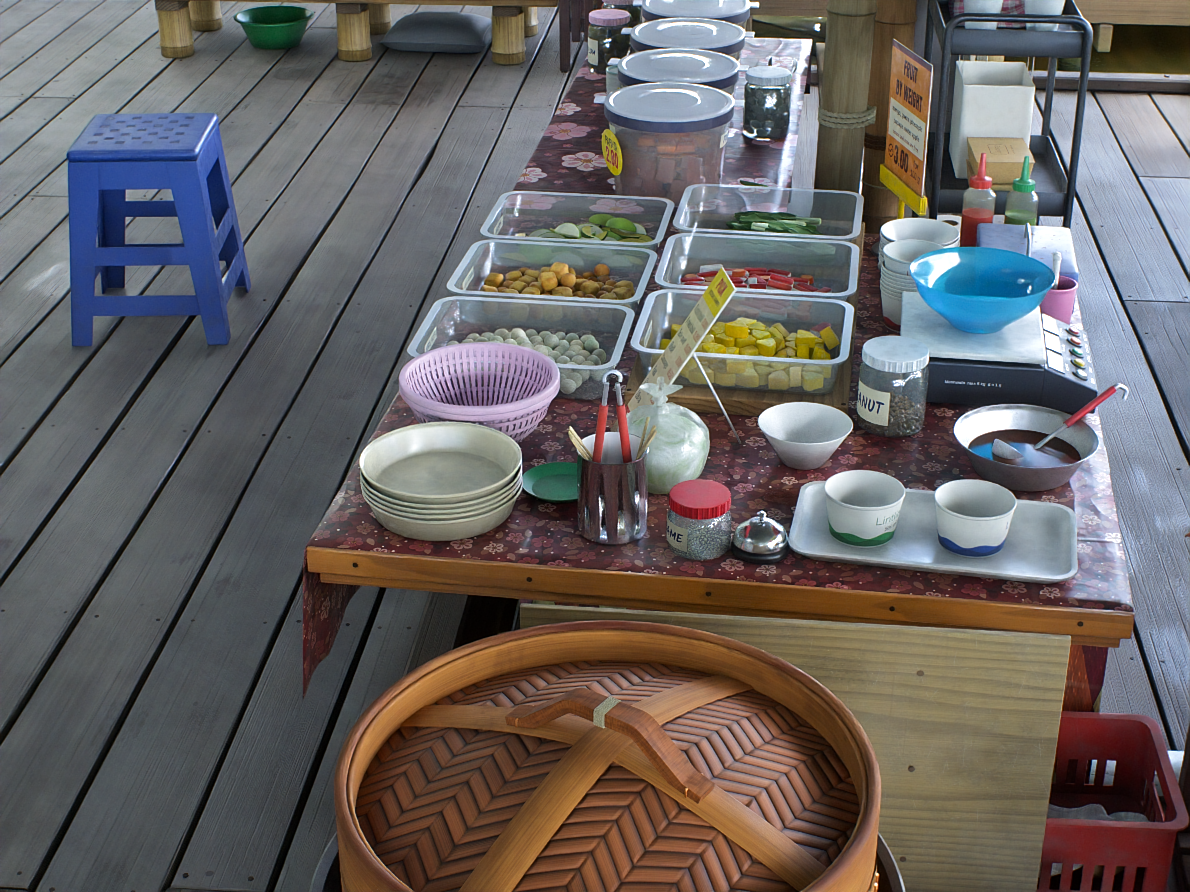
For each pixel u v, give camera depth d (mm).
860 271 3625
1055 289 3391
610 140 4004
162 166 4334
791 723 1976
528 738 1871
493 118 6155
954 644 2181
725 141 4015
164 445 4026
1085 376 3102
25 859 2795
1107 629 2576
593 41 4897
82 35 7141
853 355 3338
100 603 3448
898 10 4241
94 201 4362
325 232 5200
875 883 1844
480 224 5254
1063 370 3096
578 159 4302
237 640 3336
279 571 3551
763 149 4366
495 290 3531
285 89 6464
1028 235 3533
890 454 2991
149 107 6287
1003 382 3101
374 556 2714
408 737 1955
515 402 2909
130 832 2854
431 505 2691
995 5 3764
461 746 1895
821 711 1966
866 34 4161
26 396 4247
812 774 1884
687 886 1717
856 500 2788
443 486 2797
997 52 3755
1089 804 2631
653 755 1795
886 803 2296
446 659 2031
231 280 4605
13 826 2865
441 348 3095
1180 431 4084
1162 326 4600
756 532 2677
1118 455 3975
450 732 1931
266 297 4775
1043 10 3760
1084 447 2918
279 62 6777
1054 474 2837
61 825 2872
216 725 3104
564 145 4396
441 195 5473
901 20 4250
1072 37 3728
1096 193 5484
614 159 4008
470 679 2056
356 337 4548
